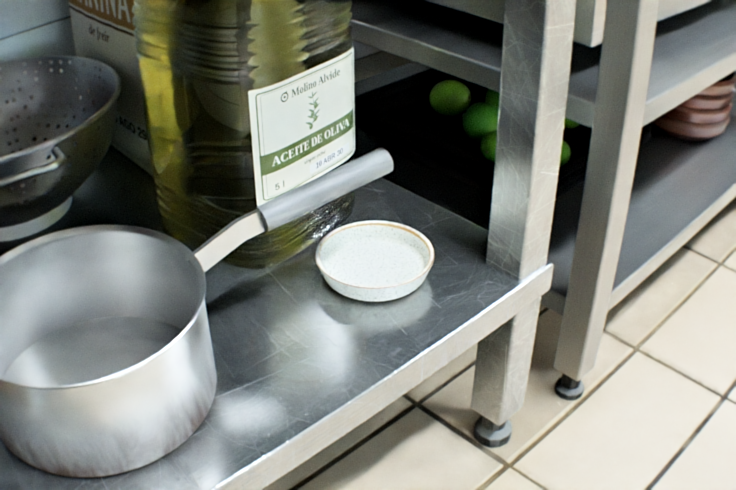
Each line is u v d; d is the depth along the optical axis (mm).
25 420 473
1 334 573
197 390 529
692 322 970
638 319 980
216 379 577
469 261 710
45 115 980
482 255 717
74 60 831
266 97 617
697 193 985
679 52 816
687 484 751
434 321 641
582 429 827
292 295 672
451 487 769
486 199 974
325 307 658
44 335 617
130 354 602
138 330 626
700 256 1093
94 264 612
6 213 682
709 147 1096
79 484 498
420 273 658
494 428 805
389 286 644
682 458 782
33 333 607
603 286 777
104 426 478
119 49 783
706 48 832
